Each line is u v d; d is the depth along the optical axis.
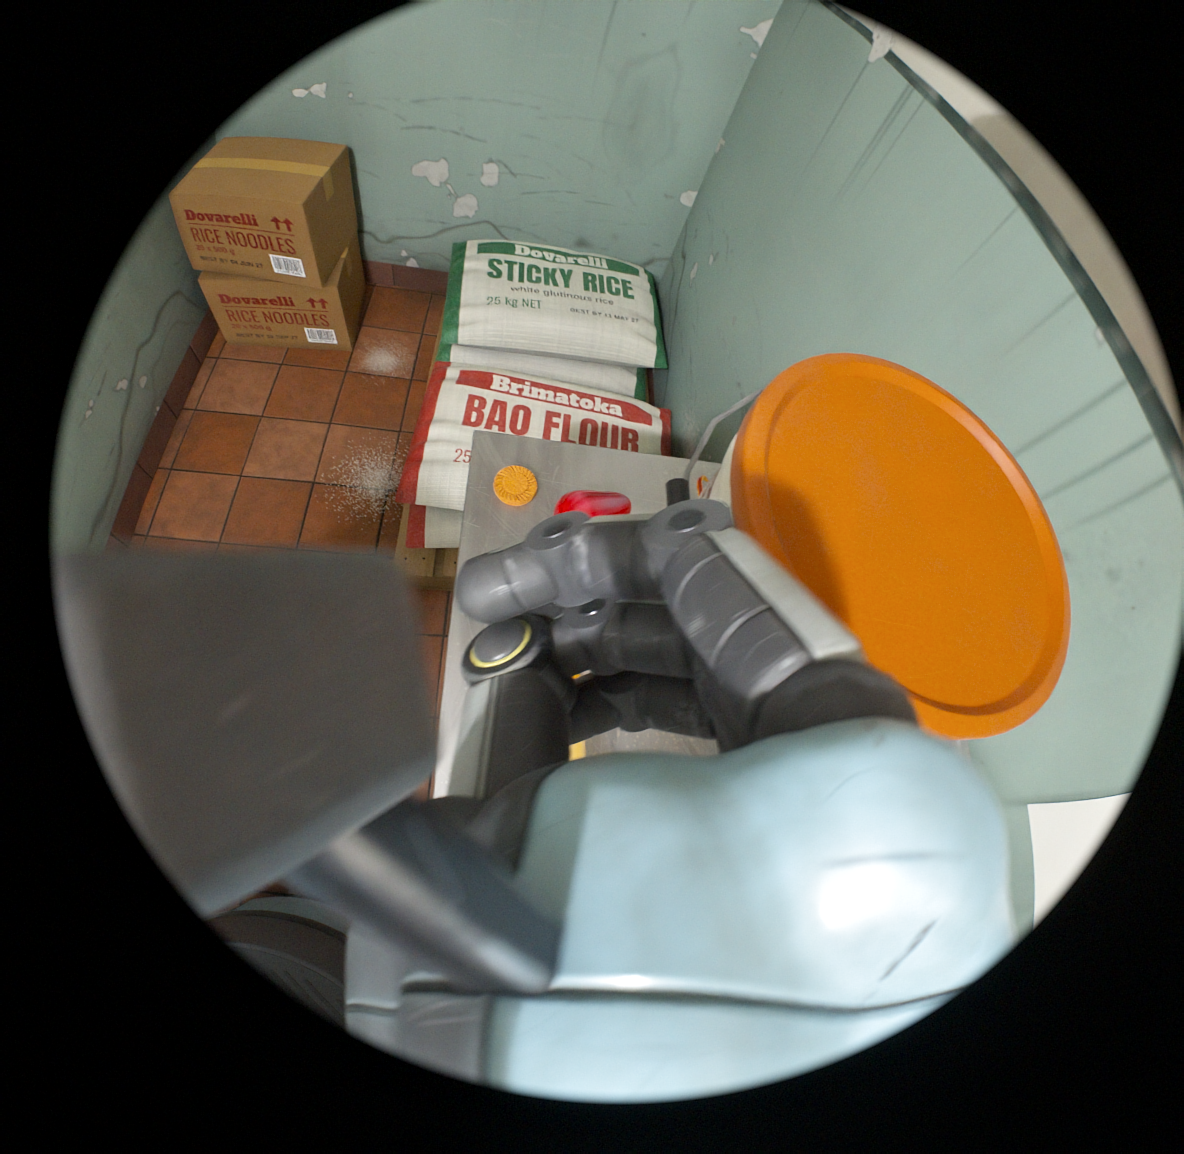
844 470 0.307
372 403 1.492
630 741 0.451
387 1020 0.059
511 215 1.483
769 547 0.259
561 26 1.008
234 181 1.037
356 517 1.338
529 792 0.063
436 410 1.122
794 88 0.900
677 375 1.467
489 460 0.530
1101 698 0.352
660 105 1.196
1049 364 0.423
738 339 1.092
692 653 0.135
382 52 1.014
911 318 0.604
